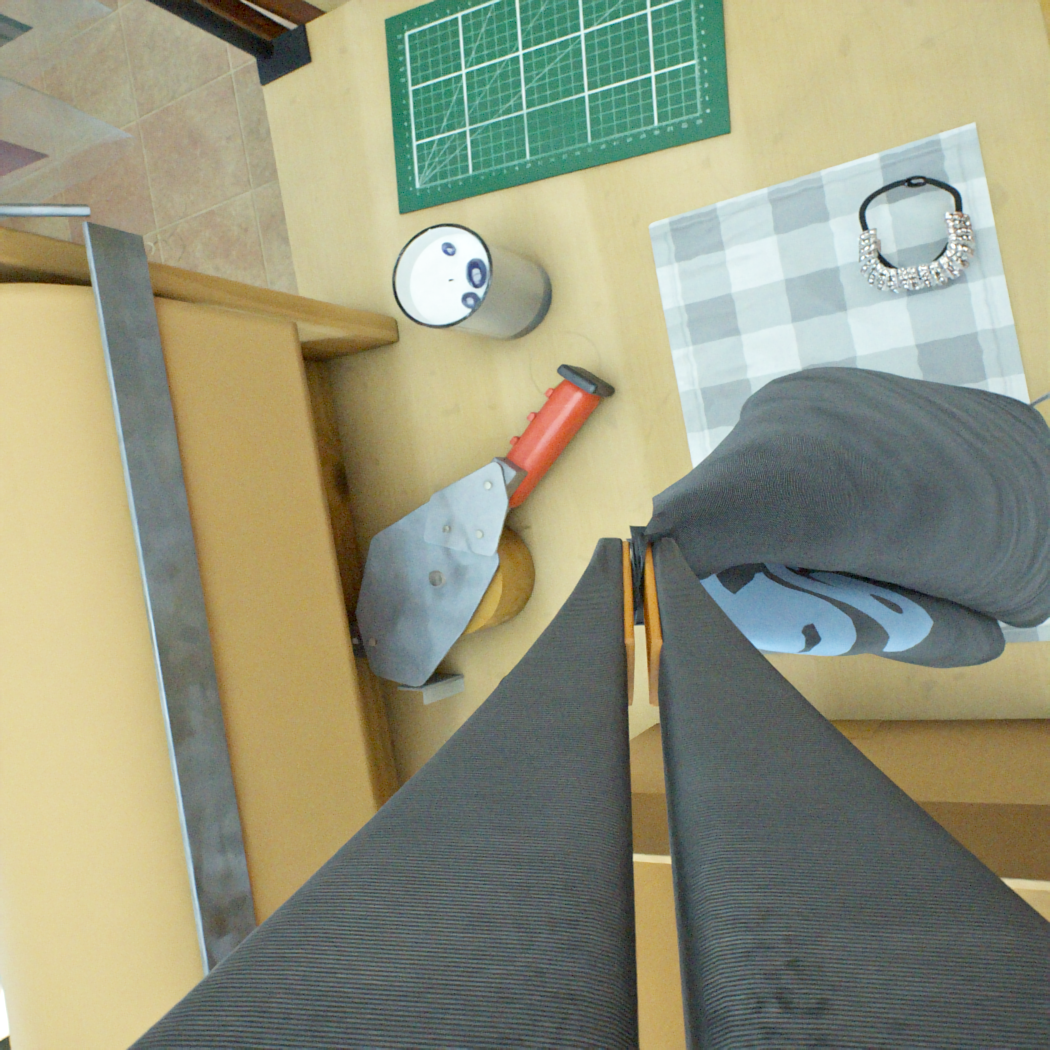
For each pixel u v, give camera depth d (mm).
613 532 673
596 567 131
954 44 548
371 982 62
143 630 479
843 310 585
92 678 465
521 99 689
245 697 522
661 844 374
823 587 237
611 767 86
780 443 196
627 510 667
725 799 80
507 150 697
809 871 71
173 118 2098
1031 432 399
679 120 630
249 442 557
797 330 600
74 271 508
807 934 65
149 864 466
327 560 595
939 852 73
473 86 709
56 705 460
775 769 84
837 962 63
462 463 736
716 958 65
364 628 721
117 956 457
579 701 96
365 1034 58
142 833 466
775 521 167
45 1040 456
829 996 60
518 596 691
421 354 750
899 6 562
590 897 70
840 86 580
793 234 598
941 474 235
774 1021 59
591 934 66
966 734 528
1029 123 531
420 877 72
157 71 2115
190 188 2083
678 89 629
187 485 514
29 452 467
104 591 471
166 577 484
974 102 544
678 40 627
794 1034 58
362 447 785
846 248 582
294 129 804
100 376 485
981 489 250
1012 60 534
